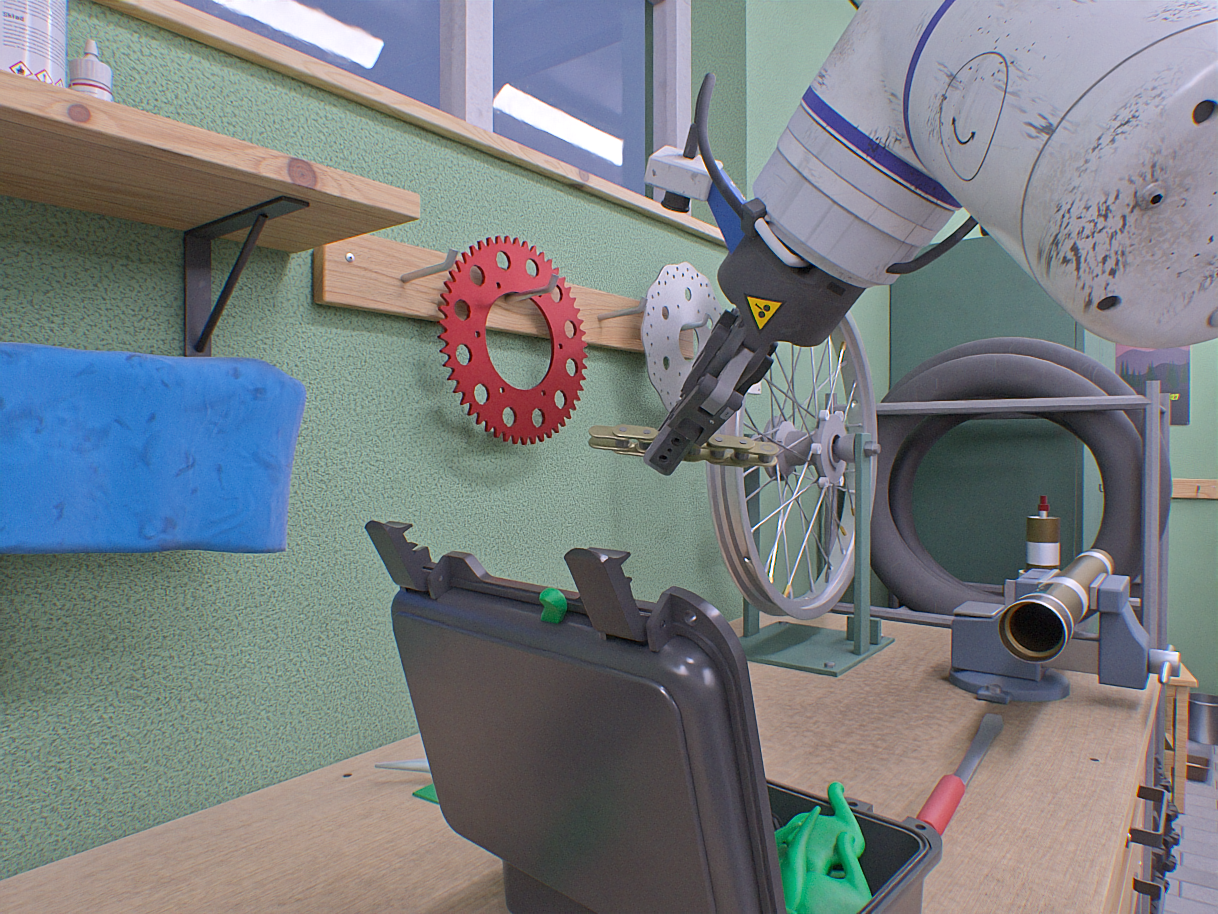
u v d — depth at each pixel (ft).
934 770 2.709
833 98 1.220
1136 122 0.685
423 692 1.631
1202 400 10.947
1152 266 0.756
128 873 2.041
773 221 1.330
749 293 1.406
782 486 5.657
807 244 1.297
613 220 4.065
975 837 2.240
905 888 1.582
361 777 2.660
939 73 0.980
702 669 1.139
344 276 2.729
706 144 1.327
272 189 1.977
